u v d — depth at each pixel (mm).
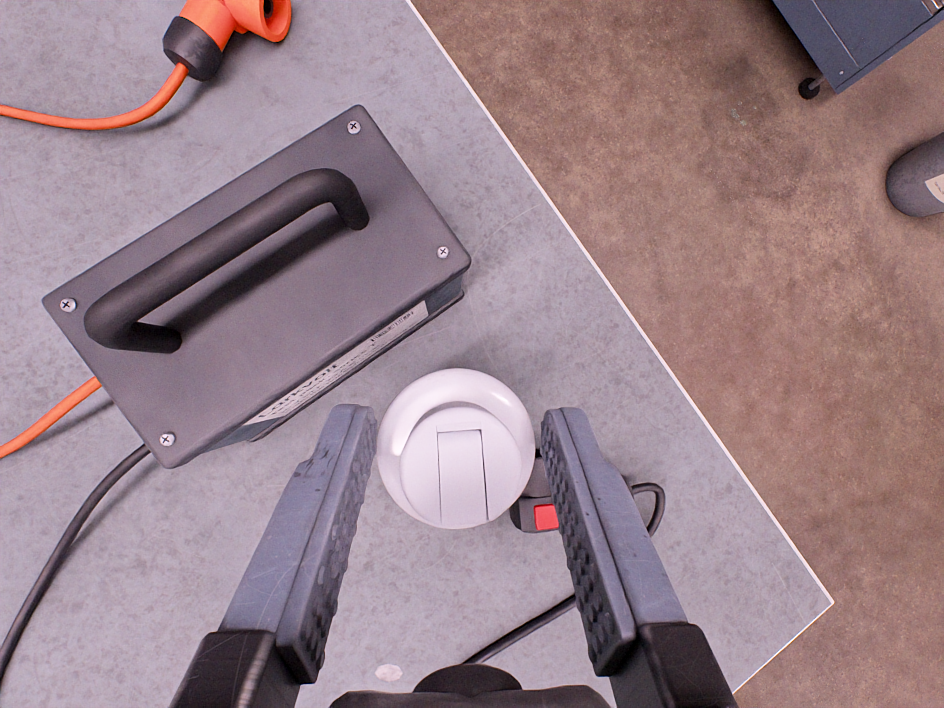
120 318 125
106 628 233
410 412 111
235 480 243
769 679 1080
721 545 270
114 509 236
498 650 248
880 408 1147
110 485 203
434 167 263
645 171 1112
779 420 1116
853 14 947
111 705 232
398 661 247
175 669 236
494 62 1085
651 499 267
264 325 168
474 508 89
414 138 263
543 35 1101
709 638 267
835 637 1103
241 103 253
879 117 1188
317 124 257
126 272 164
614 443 266
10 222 238
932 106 1207
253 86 255
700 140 1131
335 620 245
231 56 254
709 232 1121
